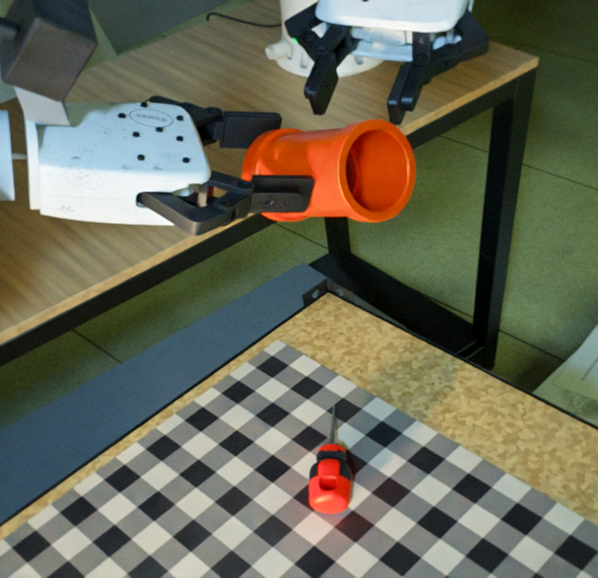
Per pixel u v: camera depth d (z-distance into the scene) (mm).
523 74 1122
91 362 1885
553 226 2071
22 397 1829
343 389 734
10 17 461
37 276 889
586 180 2192
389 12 581
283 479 672
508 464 664
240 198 504
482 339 1622
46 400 1815
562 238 2036
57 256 911
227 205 495
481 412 703
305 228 2163
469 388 723
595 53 2652
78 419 1463
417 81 570
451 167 2295
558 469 656
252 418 721
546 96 2504
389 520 637
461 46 577
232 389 747
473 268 1989
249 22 1271
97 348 1916
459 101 1069
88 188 486
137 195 501
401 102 568
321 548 625
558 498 638
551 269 1960
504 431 687
